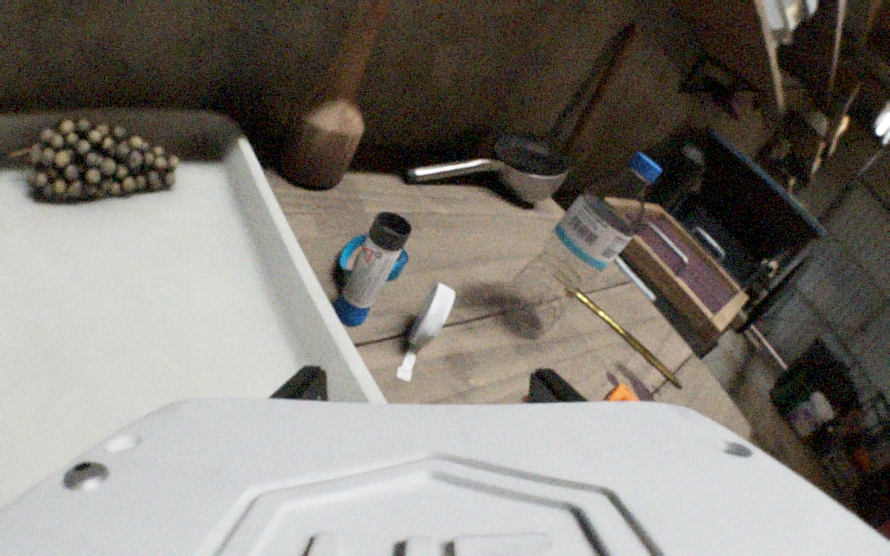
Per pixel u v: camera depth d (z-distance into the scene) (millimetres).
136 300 235
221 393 224
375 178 504
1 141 234
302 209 393
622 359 463
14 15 195
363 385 234
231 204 344
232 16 340
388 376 298
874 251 2776
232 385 231
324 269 348
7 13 188
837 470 2238
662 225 998
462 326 376
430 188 551
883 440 2606
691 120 1083
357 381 236
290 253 285
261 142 450
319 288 273
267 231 307
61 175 245
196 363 229
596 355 443
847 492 2365
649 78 805
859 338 2963
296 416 57
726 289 908
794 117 1619
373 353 308
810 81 1042
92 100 312
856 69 1940
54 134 228
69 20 238
